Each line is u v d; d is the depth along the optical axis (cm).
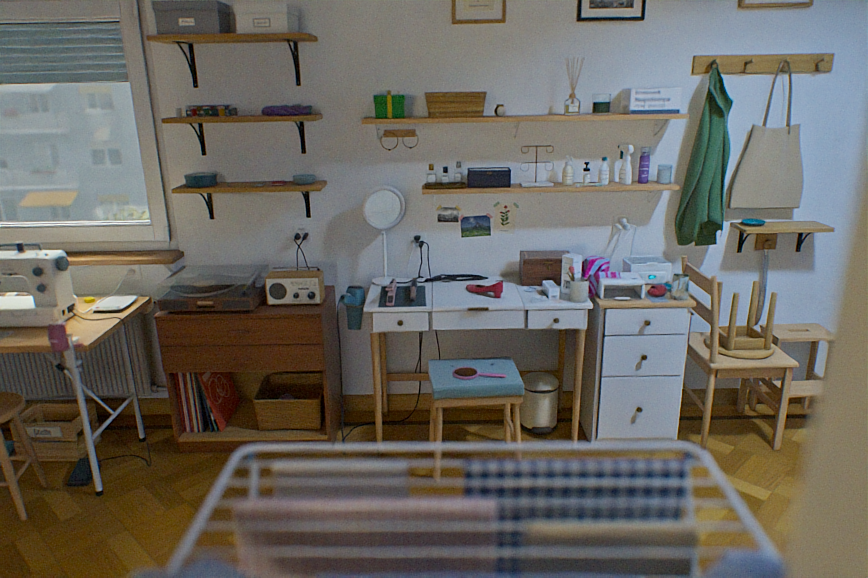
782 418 301.1
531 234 322.5
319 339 289.9
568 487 135.0
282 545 123.9
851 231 64.4
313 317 287.4
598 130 307.3
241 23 272.8
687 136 308.3
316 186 295.1
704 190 297.7
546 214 319.5
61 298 271.4
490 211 318.9
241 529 123.3
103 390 334.4
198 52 296.0
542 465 134.5
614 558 116.1
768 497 272.2
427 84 300.6
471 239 323.2
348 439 322.2
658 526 114.8
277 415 309.1
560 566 116.8
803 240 320.4
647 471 133.8
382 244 323.8
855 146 310.0
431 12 291.3
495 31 293.8
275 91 301.3
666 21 292.8
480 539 122.5
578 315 284.5
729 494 123.9
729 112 295.6
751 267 328.2
